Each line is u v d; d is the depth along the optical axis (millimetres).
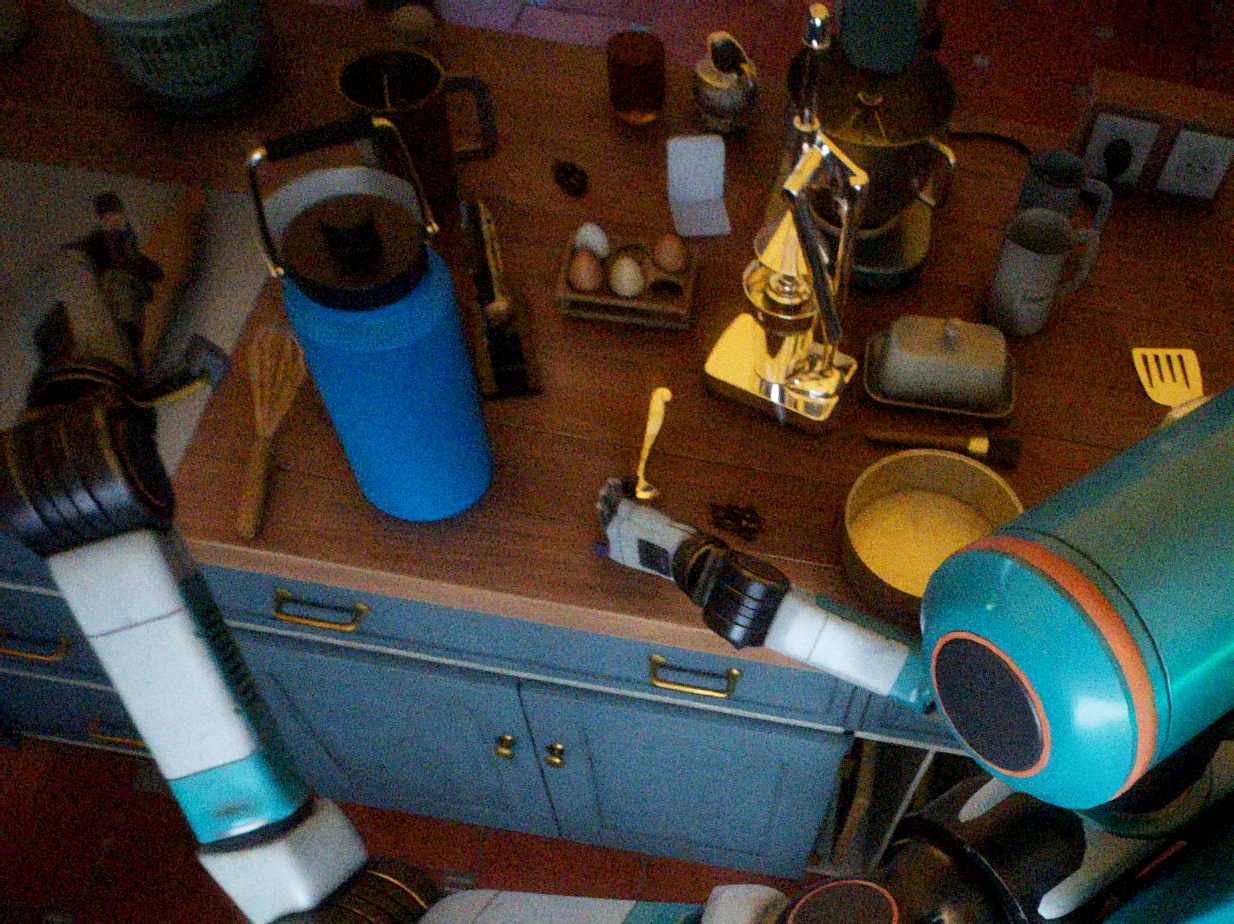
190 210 1242
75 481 529
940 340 1215
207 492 1132
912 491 1207
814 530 1179
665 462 1198
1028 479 1232
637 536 1039
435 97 1211
